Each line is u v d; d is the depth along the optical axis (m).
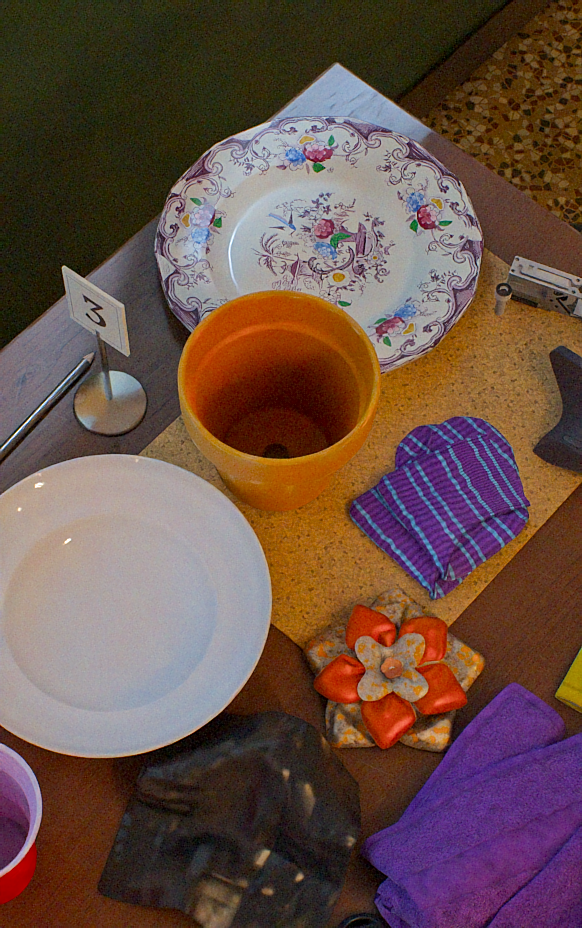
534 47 2.471
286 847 1.151
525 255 1.395
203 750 1.153
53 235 1.819
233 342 1.239
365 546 1.268
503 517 1.261
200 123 1.918
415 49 2.254
